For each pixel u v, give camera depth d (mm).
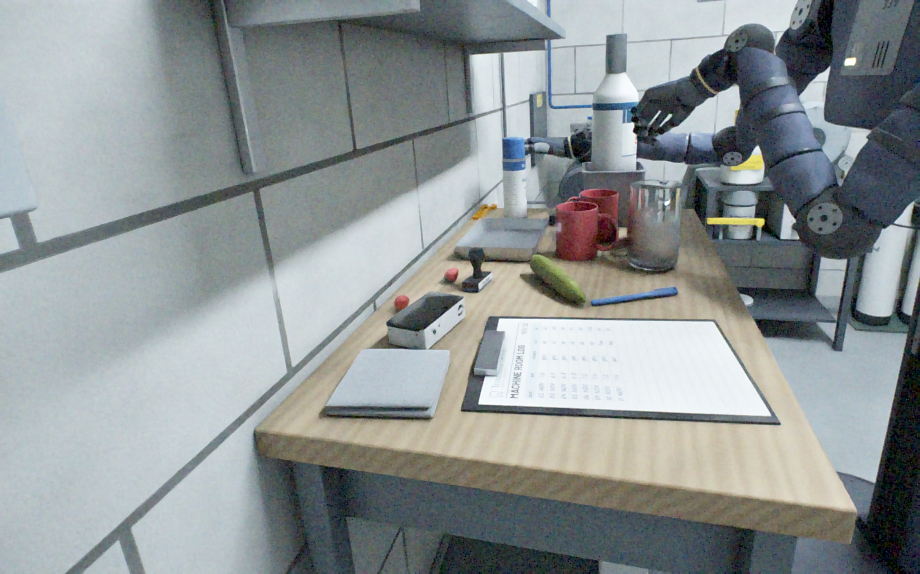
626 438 502
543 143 1333
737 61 795
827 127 2157
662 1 2418
